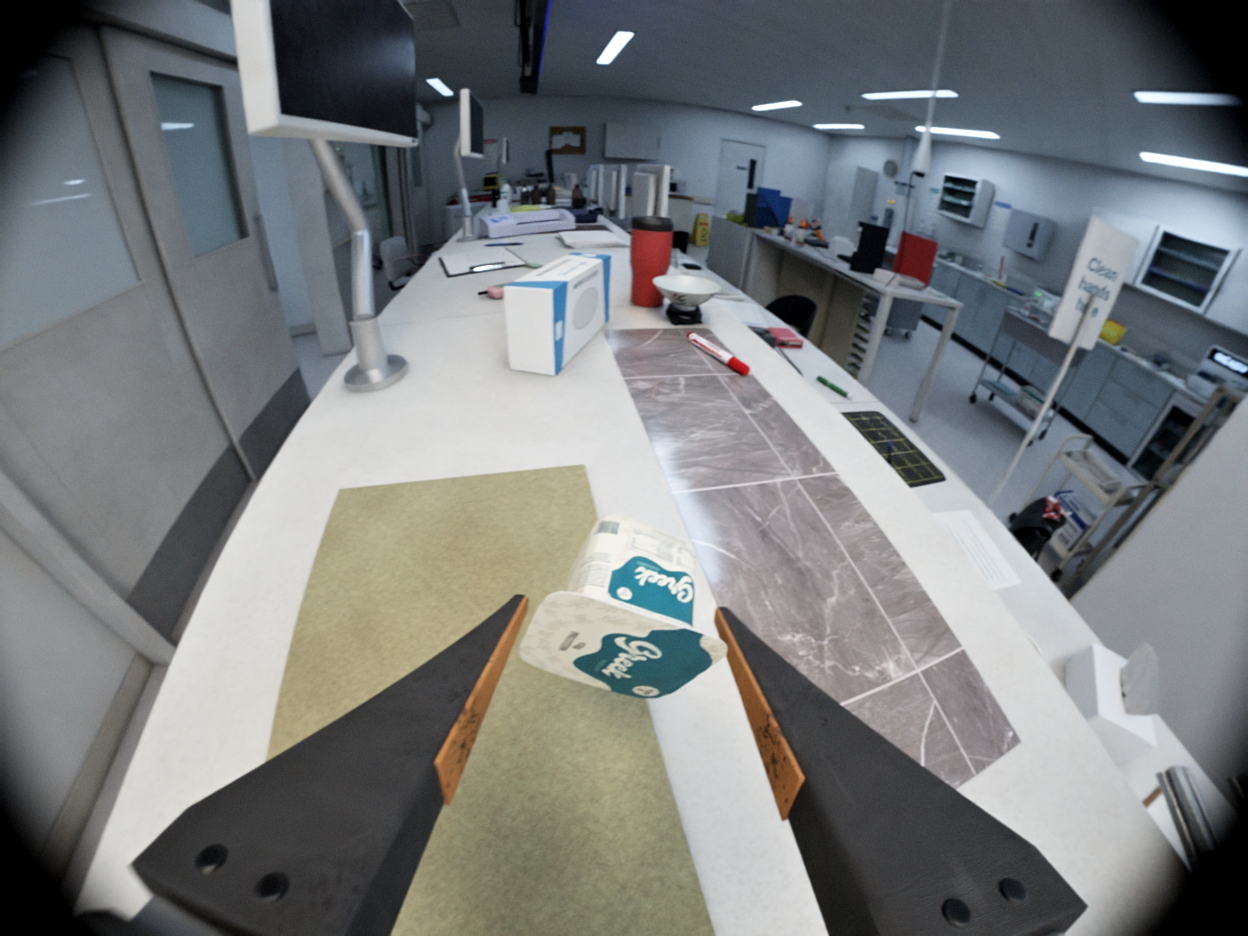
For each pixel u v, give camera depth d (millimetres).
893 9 1367
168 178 1005
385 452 433
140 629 881
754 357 660
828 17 1698
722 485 413
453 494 384
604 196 2422
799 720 85
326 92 250
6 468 528
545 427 480
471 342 668
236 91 1252
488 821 177
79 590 700
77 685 651
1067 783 158
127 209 870
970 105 2383
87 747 616
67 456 731
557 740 220
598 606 124
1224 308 1449
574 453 445
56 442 691
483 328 717
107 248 827
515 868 157
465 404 514
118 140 748
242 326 1709
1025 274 3517
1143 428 2148
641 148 5905
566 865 161
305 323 3520
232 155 1379
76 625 702
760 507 390
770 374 615
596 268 631
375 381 536
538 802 189
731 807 190
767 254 3437
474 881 149
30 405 601
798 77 3191
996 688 228
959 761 191
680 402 533
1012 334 2473
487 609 291
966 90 2104
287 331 2193
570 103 5477
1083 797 147
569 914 140
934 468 865
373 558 317
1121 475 2260
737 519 377
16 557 547
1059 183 2740
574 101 5466
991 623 275
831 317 3038
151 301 1079
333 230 2865
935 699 230
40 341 620
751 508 389
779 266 3523
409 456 430
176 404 1276
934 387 3144
